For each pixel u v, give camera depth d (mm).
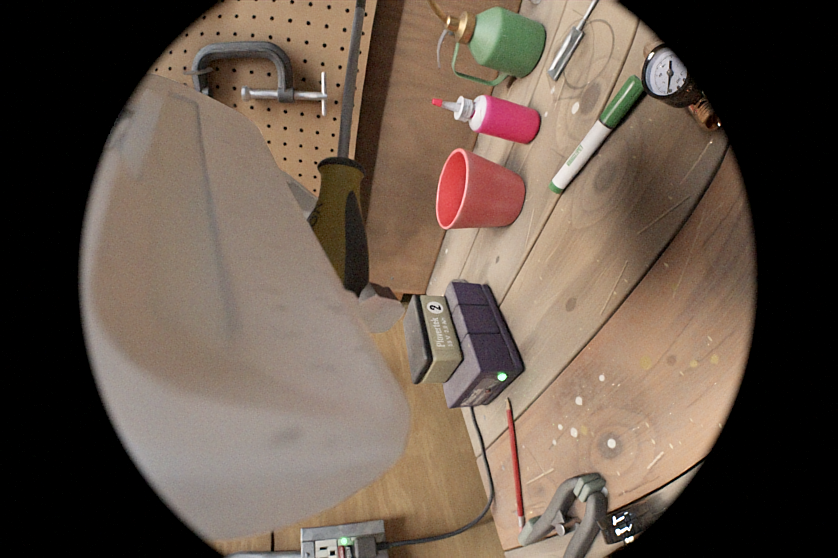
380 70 438
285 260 82
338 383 60
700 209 187
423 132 514
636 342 233
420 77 455
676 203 205
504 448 401
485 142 511
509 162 435
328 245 137
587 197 294
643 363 225
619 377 246
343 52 395
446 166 427
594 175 285
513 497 368
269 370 51
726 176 165
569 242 316
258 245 78
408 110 485
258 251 76
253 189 100
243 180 100
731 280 164
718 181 172
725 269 169
